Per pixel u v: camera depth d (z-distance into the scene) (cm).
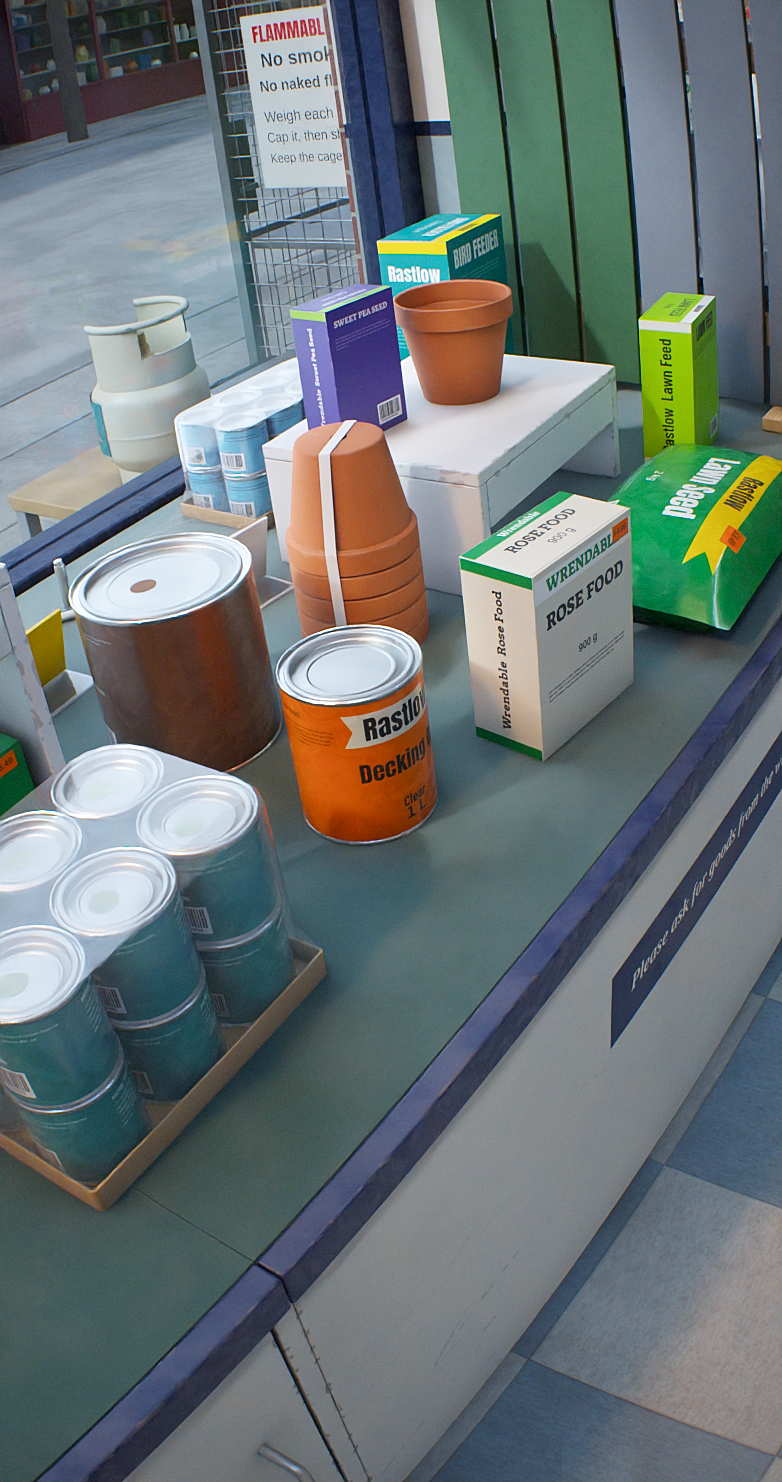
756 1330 111.6
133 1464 55.6
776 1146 132.0
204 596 98.9
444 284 134.5
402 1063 76.2
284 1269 63.9
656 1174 131.9
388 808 93.0
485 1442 105.6
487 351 128.5
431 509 121.4
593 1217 115.1
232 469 141.4
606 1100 106.3
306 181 236.8
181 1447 62.3
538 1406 108.5
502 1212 92.6
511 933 84.8
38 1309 62.3
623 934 97.1
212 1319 61.3
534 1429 106.2
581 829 93.1
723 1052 145.6
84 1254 65.7
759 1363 107.9
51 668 120.2
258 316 266.4
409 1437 92.6
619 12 135.6
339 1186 68.6
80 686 119.9
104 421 195.9
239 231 253.9
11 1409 56.2
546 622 94.6
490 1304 97.7
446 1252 85.5
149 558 106.0
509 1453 104.0
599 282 161.1
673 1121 138.0
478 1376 102.1
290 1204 67.9
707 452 127.9
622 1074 107.9
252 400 146.1
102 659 99.1
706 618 108.2
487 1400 110.1
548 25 142.5
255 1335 62.6
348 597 112.3
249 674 102.4
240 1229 66.6
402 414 129.4
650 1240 124.4
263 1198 68.4
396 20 165.1
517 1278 101.4
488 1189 88.5
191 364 196.1
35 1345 60.1
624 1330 115.0
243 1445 68.5
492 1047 77.9
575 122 149.1
